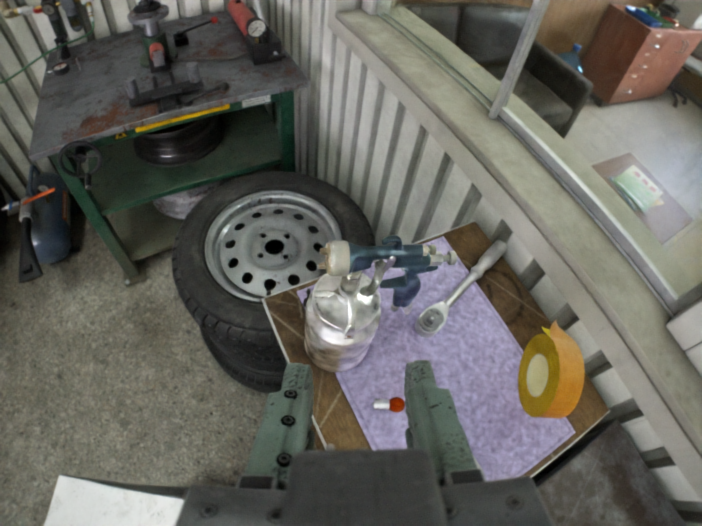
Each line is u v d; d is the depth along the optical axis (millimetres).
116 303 1477
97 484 505
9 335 1313
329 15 1054
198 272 973
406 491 68
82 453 1122
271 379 1204
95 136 949
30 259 1210
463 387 557
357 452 79
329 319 435
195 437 1229
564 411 463
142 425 1222
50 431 1140
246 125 1541
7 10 1000
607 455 506
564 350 475
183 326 1462
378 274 406
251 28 1088
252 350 963
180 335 1439
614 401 558
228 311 920
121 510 490
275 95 1195
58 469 1072
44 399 1201
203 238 1044
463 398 547
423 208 959
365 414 521
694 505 452
